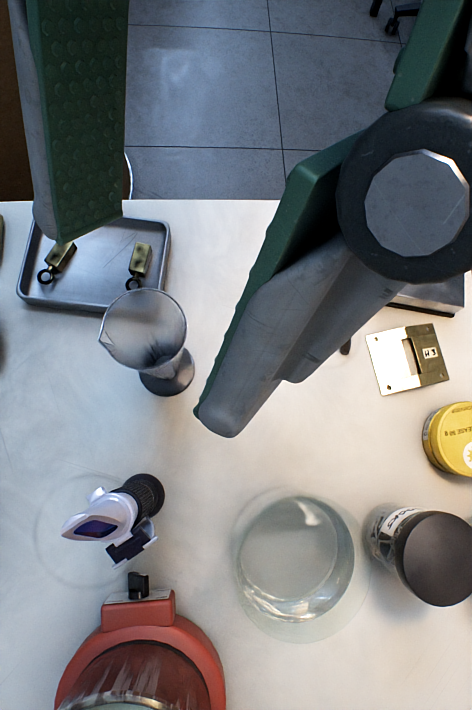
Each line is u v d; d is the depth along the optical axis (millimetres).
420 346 396
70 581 323
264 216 411
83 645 286
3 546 322
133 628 289
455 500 376
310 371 77
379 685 335
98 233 382
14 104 757
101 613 291
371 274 57
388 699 333
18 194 971
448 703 338
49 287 366
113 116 105
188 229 398
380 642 342
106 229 384
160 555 336
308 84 1561
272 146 1480
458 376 402
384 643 342
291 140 1496
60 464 340
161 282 364
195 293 386
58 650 311
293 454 366
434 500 373
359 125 1550
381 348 393
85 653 281
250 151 1464
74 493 337
